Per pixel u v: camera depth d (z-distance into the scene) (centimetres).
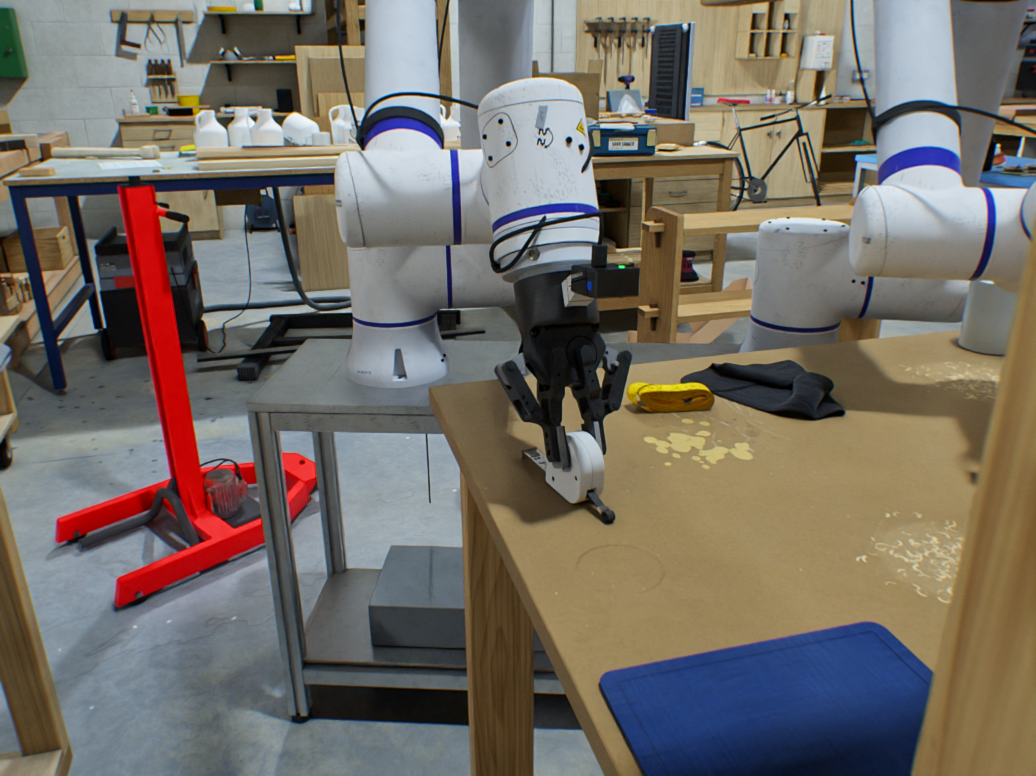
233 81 643.9
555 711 173.6
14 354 370.6
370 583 191.5
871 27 772.2
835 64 773.6
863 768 46.6
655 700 51.6
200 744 165.9
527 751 120.5
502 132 73.1
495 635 111.4
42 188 313.2
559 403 73.7
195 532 226.6
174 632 198.7
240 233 665.7
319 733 168.4
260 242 631.5
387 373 150.0
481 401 98.4
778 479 79.6
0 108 608.6
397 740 166.5
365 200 82.6
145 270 207.4
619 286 66.2
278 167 337.0
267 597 211.4
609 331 417.2
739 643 57.2
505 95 72.9
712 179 538.5
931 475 80.1
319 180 339.3
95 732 169.1
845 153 810.6
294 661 165.0
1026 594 20.7
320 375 157.2
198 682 182.6
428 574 177.2
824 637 57.1
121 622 202.4
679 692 52.3
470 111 131.9
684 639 57.7
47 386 351.6
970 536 22.2
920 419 92.5
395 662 166.2
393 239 85.8
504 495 77.0
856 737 48.7
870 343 117.4
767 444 86.8
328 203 485.4
